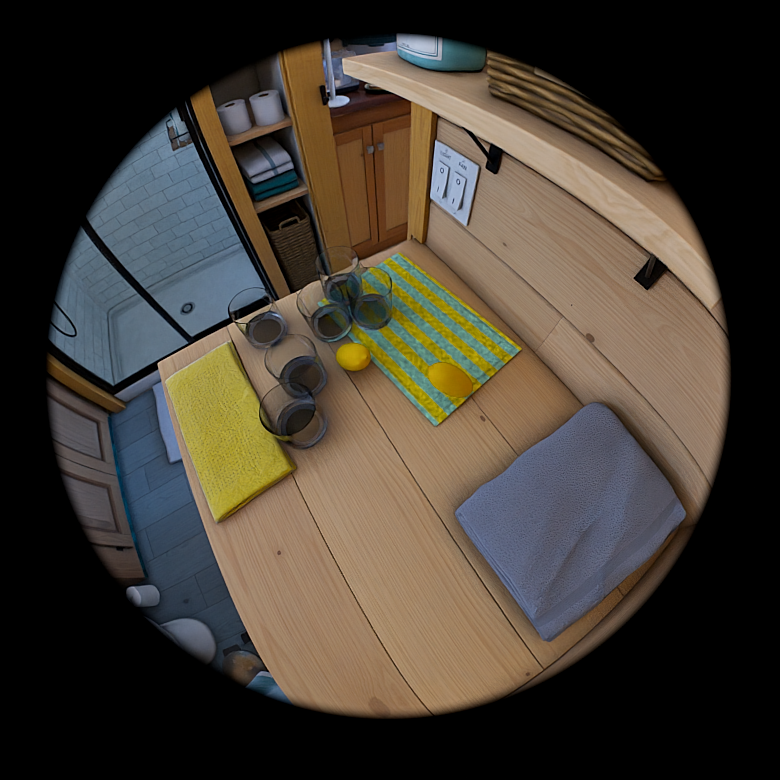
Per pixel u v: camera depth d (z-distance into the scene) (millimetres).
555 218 385
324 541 427
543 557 344
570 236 379
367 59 302
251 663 810
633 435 441
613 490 377
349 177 1434
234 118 909
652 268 273
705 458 329
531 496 376
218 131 855
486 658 350
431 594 392
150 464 1364
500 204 455
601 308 393
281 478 466
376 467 474
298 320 611
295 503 452
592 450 402
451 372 467
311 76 852
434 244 676
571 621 316
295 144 1116
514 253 485
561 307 456
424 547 421
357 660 355
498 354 558
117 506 1160
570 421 437
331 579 403
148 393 1543
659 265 289
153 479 1331
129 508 1264
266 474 461
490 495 384
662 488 372
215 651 993
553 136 192
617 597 371
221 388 534
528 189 396
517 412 510
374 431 501
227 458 476
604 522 359
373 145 1355
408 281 646
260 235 1252
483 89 239
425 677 342
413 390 529
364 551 420
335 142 1249
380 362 556
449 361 554
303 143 1035
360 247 1836
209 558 1177
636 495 366
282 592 395
